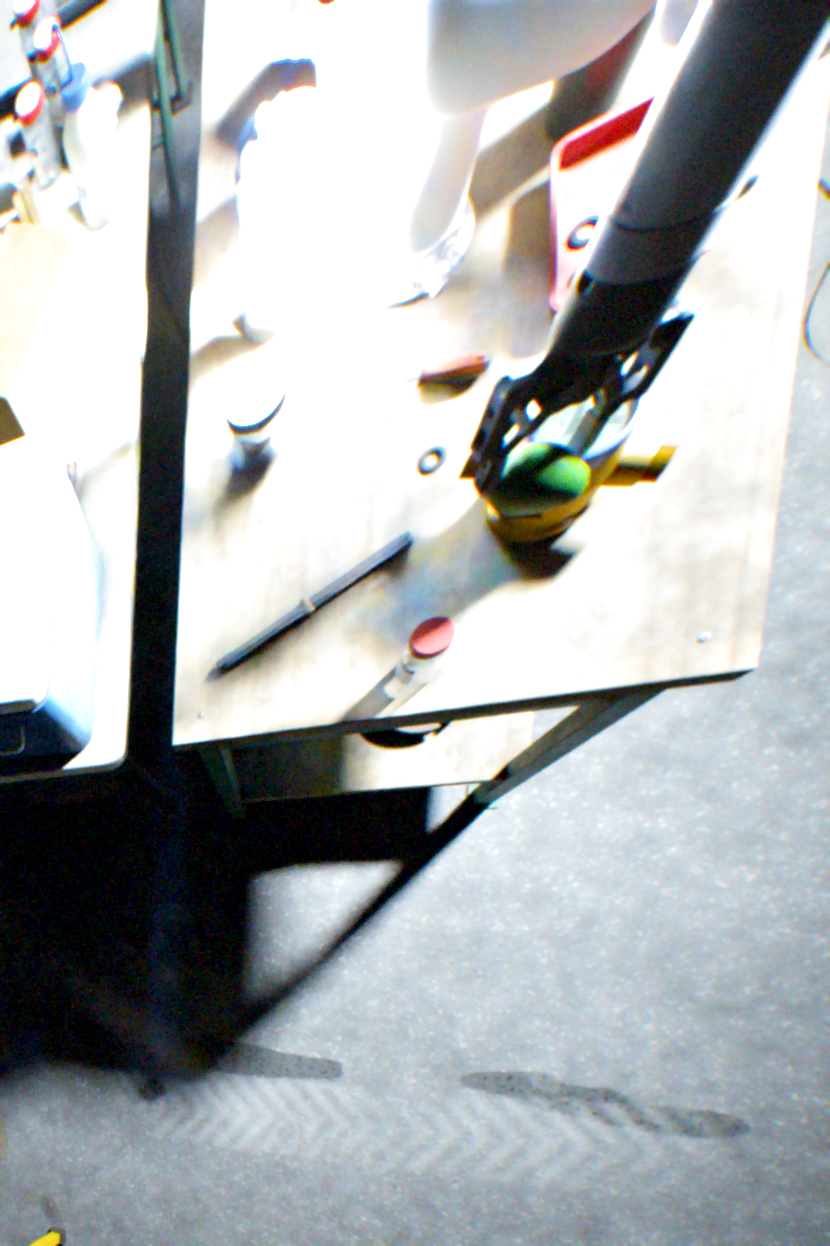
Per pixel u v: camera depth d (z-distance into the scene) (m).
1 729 0.932
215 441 0.865
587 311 0.445
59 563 0.823
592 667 0.683
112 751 1.028
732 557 0.626
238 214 0.694
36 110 0.931
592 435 0.539
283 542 0.830
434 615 0.752
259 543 0.845
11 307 0.905
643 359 0.496
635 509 0.659
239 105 0.824
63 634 0.863
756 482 0.615
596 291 0.435
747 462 0.617
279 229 0.697
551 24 0.487
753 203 0.605
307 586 0.819
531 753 1.041
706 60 0.341
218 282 0.850
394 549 0.757
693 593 0.641
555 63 0.511
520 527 0.684
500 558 0.717
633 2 0.479
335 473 0.795
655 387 0.646
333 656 0.808
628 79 0.642
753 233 0.606
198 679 0.896
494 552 0.720
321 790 1.318
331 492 0.798
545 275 0.683
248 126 0.635
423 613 0.757
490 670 0.728
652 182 0.383
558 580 0.693
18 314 0.900
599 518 0.673
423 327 0.740
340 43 0.742
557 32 0.492
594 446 0.586
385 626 0.778
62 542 0.826
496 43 0.496
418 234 0.685
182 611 0.902
